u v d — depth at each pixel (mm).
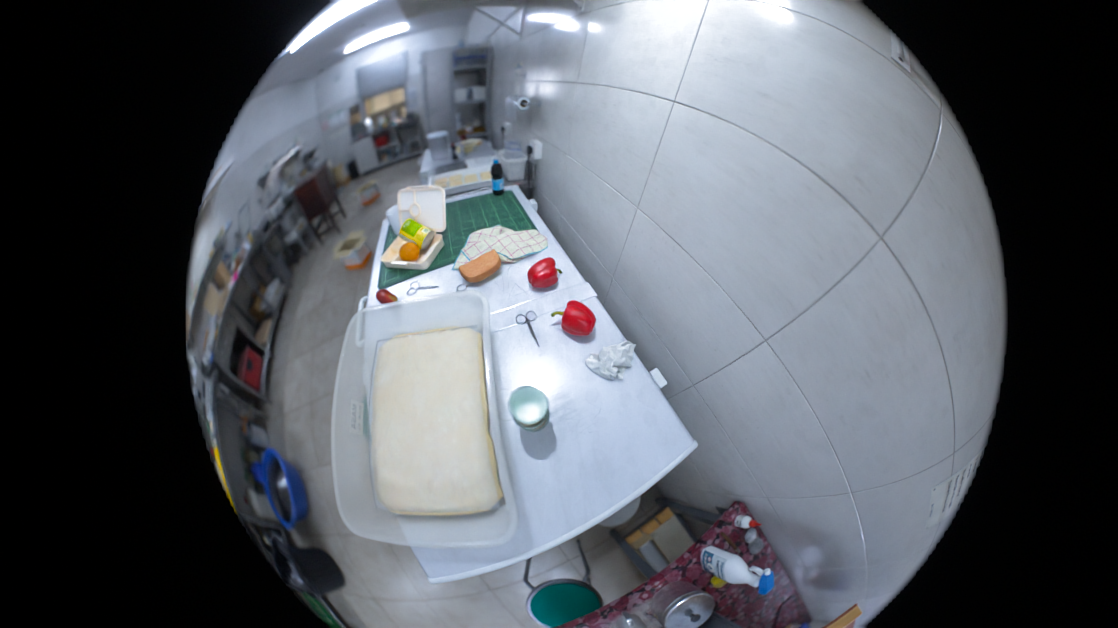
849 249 185
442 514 237
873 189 118
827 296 237
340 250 1295
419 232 551
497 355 483
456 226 711
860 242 165
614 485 371
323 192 1196
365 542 414
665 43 238
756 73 166
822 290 242
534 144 850
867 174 116
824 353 258
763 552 361
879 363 165
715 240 394
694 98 281
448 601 393
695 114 300
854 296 195
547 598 391
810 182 200
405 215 574
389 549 475
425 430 314
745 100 212
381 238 618
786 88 146
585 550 809
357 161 2310
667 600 257
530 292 603
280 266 911
